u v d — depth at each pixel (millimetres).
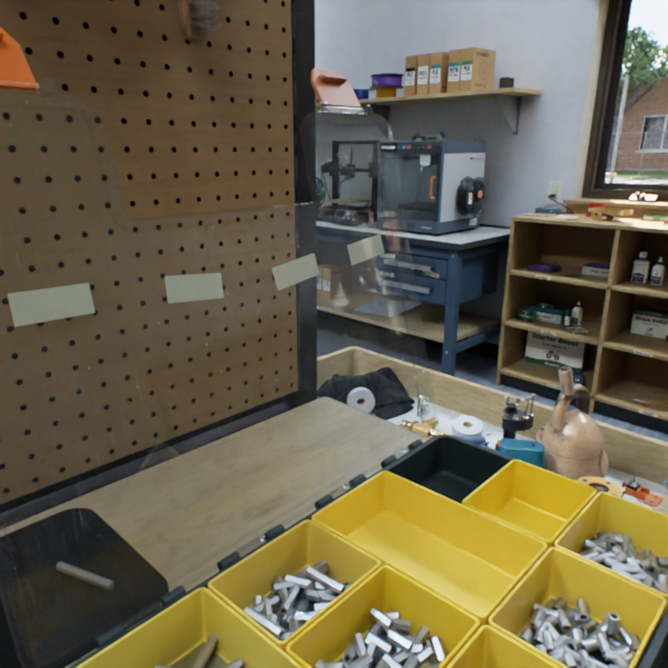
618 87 2920
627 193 2952
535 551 444
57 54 507
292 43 679
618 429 1349
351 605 390
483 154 3112
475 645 357
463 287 3021
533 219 2839
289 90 688
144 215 592
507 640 355
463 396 1626
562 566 431
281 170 704
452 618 381
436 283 2945
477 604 434
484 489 514
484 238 2907
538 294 3263
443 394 1674
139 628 363
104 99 542
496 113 3226
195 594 391
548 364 3192
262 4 639
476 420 1535
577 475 1223
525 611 412
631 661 377
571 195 3036
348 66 3875
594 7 2789
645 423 2704
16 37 484
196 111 609
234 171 657
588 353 3137
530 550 447
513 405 1408
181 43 583
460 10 3252
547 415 1459
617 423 2746
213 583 401
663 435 2635
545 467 1264
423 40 3448
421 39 3456
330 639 379
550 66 2978
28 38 490
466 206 2997
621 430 1345
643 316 2831
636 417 2726
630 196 2939
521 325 3006
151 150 583
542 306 3199
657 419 2664
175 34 577
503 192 3291
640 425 2722
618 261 2652
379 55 3685
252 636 362
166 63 576
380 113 3676
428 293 2951
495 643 361
